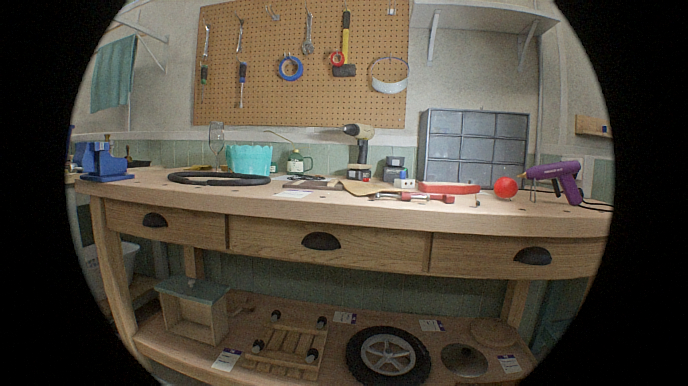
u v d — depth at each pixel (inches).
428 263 23.42
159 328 34.55
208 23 45.89
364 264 23.41
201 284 35.54
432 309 45.10
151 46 49.58
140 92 51.04
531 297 41.86
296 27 43.29
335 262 23.85
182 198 23.42
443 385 27.77
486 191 31.56
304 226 23.99
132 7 49.53
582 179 27.42
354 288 47.10
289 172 42.18
